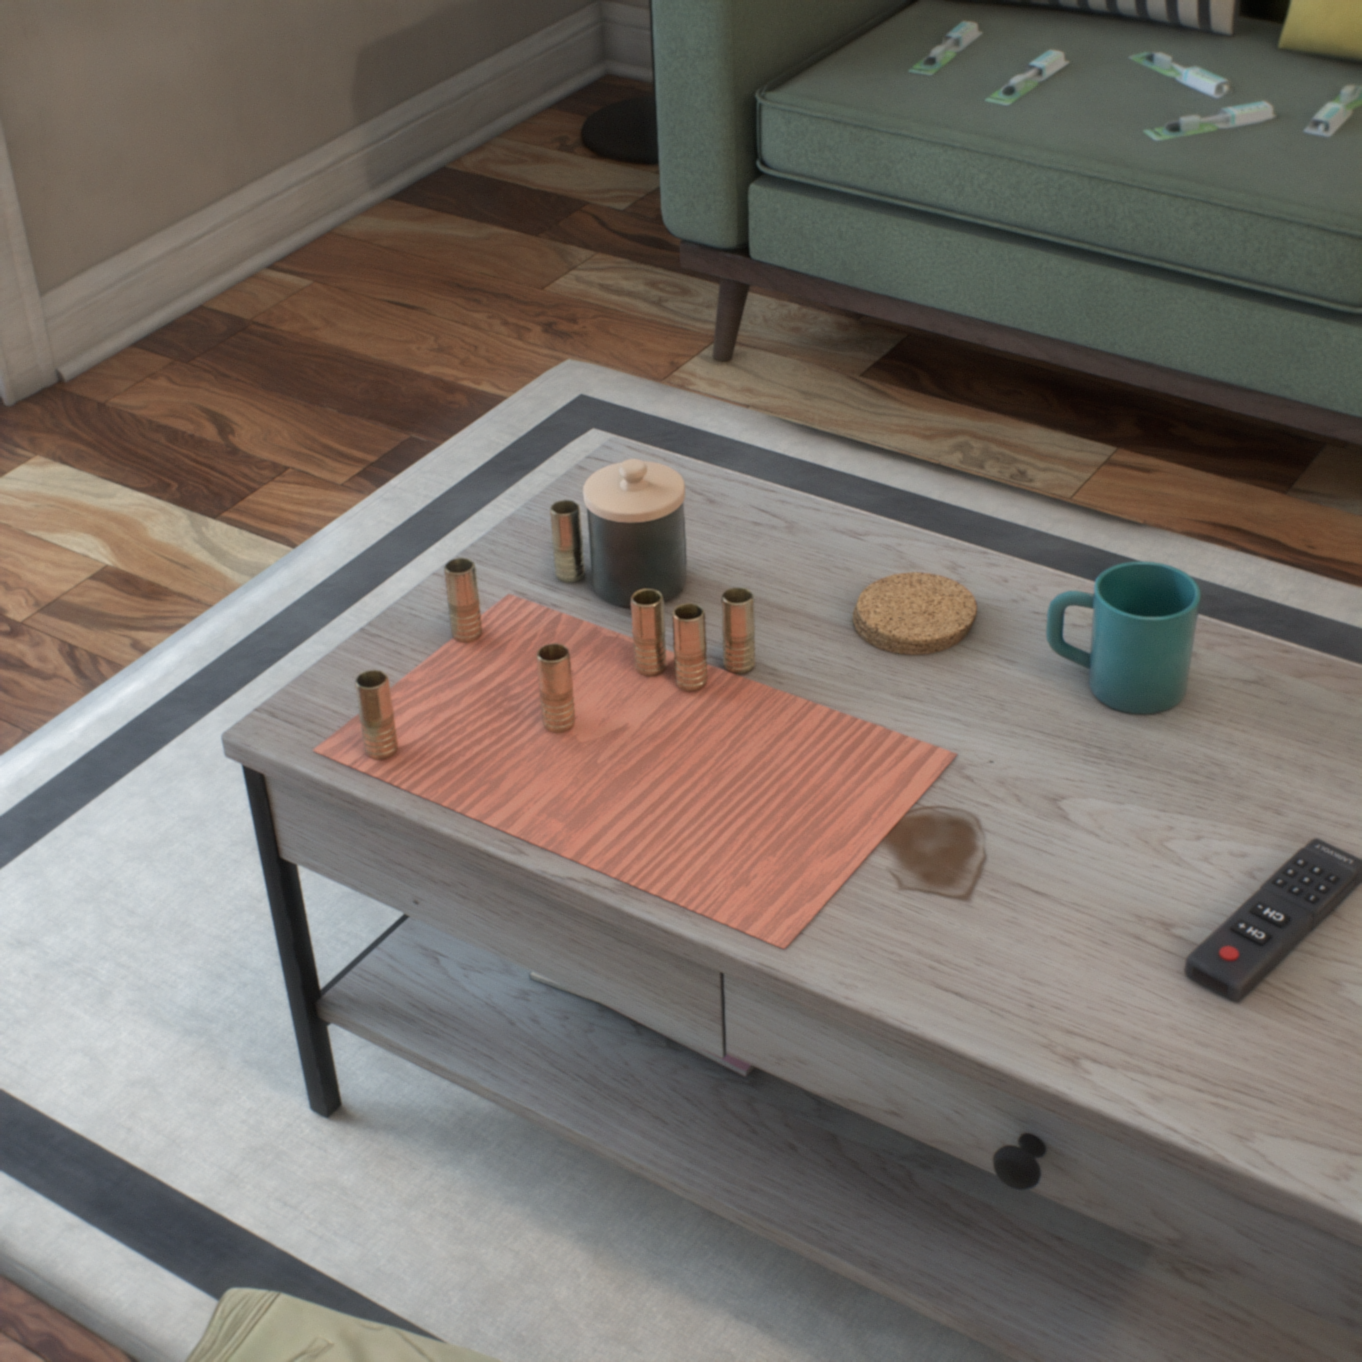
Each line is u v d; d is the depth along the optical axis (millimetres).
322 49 3493
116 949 2218
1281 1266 1410
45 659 2640
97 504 2926
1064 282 2729
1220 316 2630
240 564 2793
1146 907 1565
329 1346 1811
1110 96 2785
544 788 1697
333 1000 1948
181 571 2786
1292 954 1520
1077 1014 1482
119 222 3242
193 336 3310
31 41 3001
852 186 2839
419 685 1812
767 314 3294
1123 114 2735
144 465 3004
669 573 1881
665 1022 1651
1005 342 2849
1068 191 2655
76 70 3084
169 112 3258
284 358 3241
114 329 3281
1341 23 2789
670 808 1672
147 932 2237
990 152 2690
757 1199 1748
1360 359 2555
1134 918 1556
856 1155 1781
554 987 1951
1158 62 2869
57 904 2276
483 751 1737
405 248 3530
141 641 2663
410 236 3566
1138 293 2677
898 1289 1674
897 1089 1537
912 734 1737
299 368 3213
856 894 1588
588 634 1861
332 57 3518
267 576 2764
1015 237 2763
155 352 3273
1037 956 1529
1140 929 1547
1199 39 2936
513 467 2955
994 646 1828
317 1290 1865
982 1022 1480
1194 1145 1385
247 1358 1804
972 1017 1484
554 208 3632
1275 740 1713
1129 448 2942
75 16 3052
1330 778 1673
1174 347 2688
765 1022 1582
